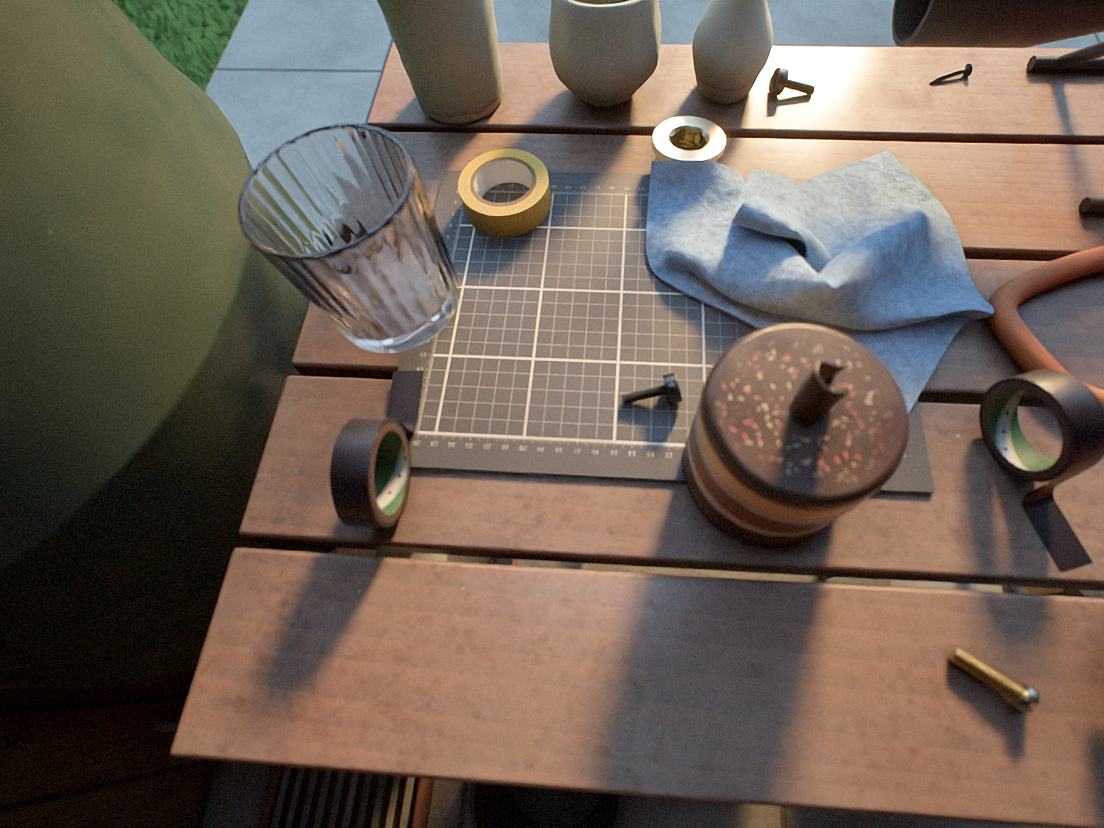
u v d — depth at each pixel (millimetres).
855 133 399
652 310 339
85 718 807
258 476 308
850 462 218
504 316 341
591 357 328
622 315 339
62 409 272
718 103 414
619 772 247
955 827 1000
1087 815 234
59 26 263
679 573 637
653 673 262
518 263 357
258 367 381
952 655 257
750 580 279
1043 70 414
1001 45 318
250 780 1066
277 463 311
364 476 251
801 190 361
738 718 253
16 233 240
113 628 383
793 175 383
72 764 790
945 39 313
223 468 374
